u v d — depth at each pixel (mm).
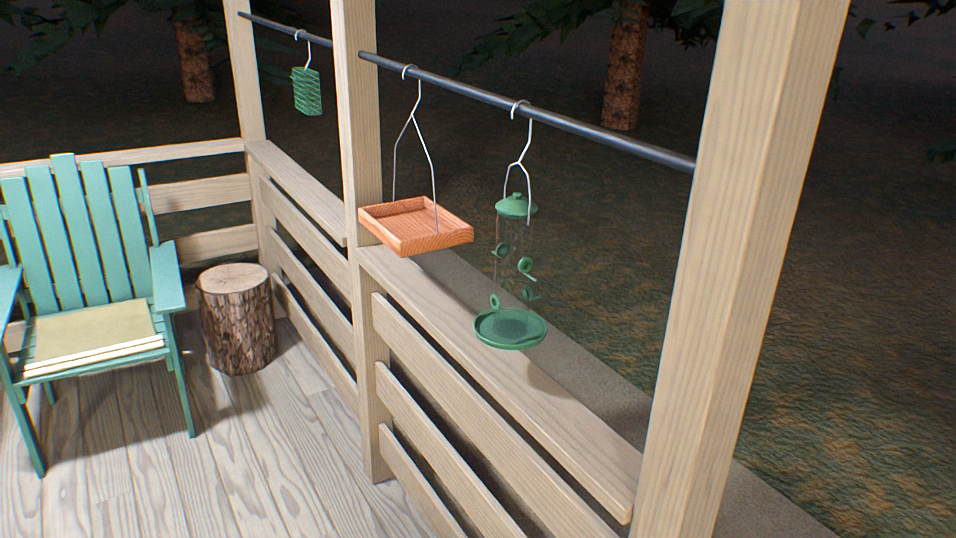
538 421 1209
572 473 1127
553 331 3319
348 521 2170
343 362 3022
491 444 1489
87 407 2674
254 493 2272
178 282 2411
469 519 2196
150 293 2710
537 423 1204
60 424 2574
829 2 648
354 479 2350
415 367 1799
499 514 1539
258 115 2908
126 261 2883
